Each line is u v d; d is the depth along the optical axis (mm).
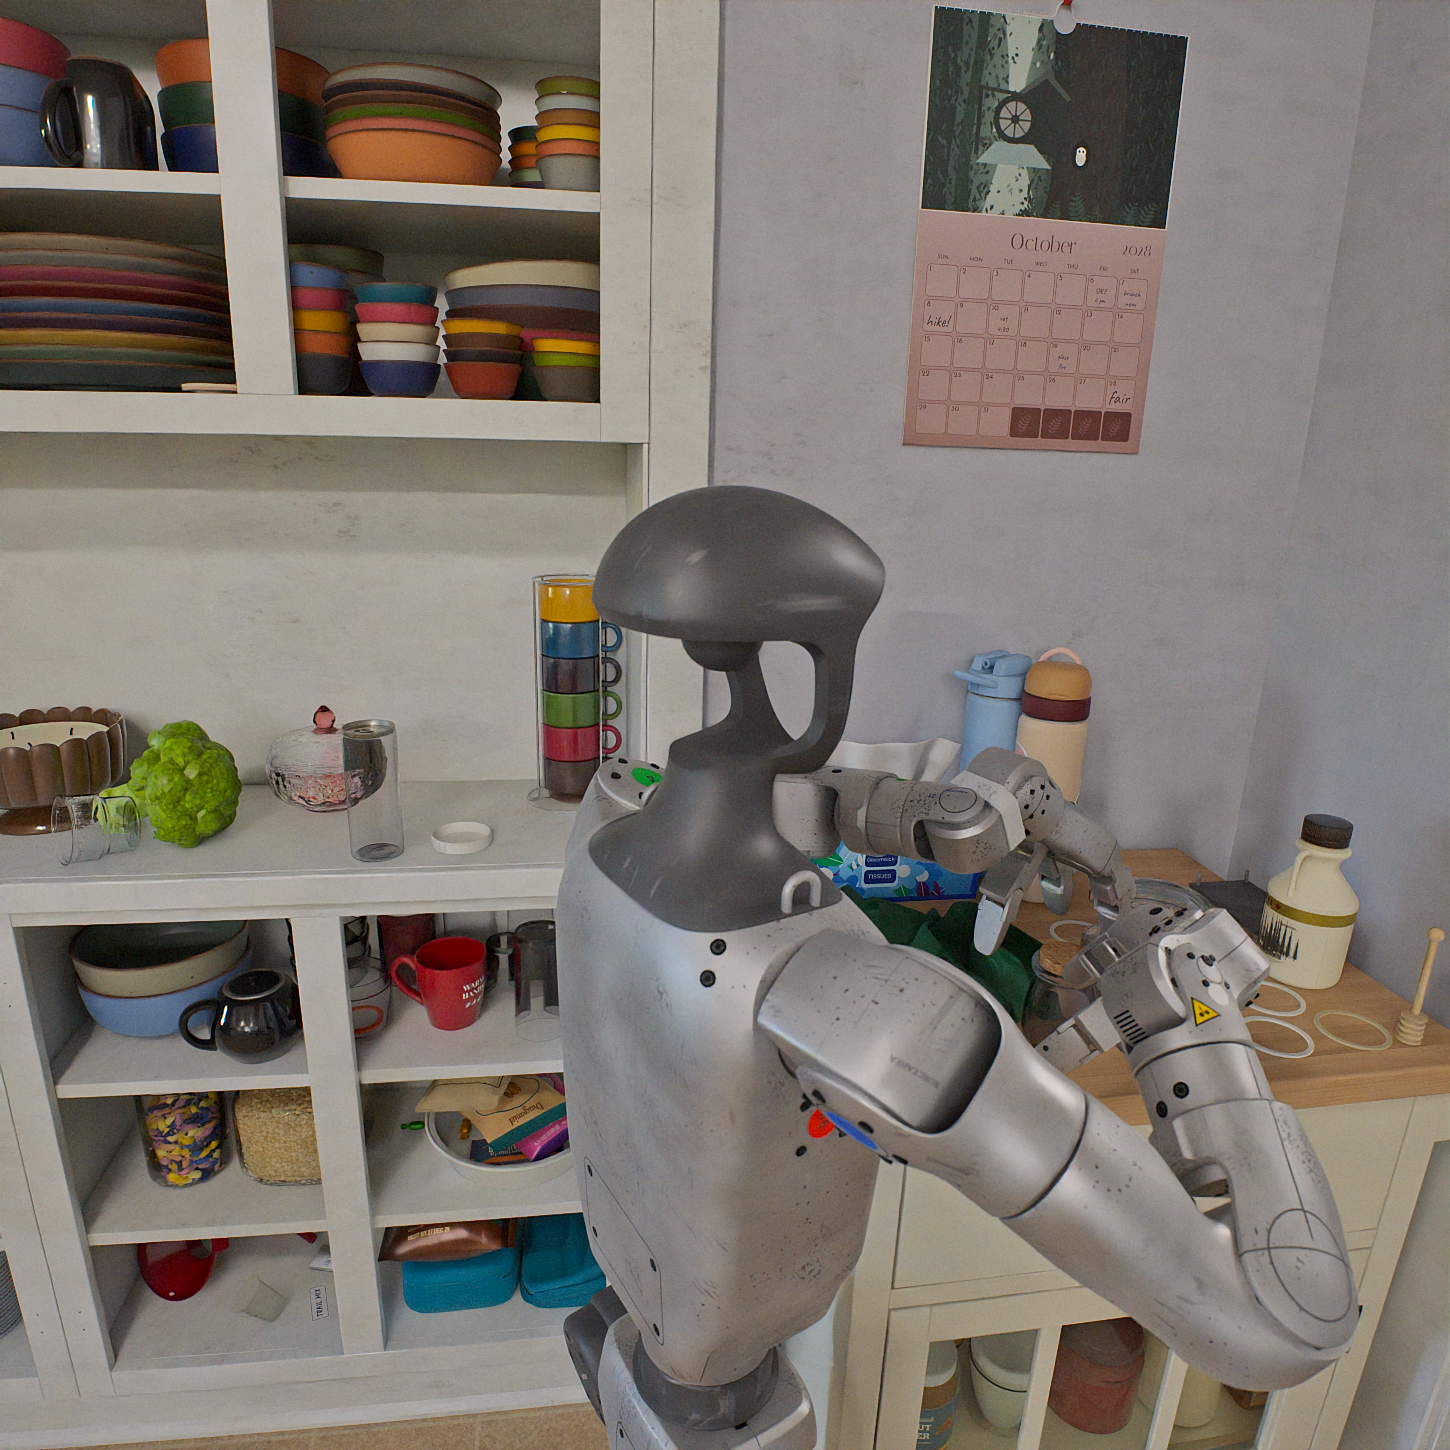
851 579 459
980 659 1112
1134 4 981
